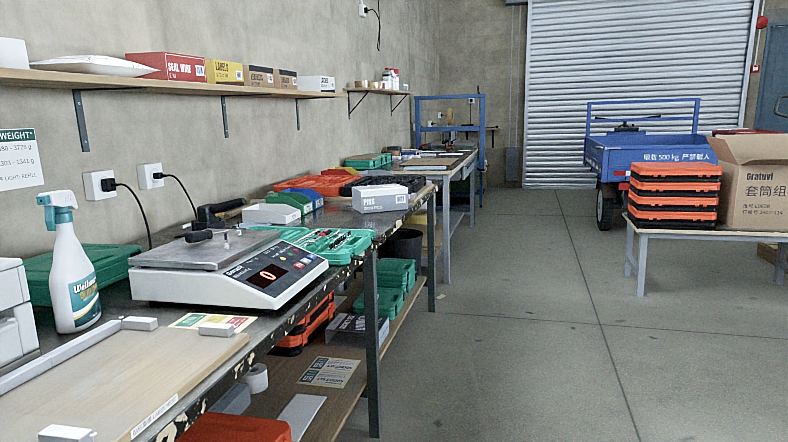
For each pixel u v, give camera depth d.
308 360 2.092
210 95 2.146
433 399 2.188
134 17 1.732
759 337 2.699
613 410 2.085
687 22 6.757
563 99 7.290
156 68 1.598
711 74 6.797
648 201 3.202
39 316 1.089
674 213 3.186
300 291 1.187
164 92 1.838
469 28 7.439
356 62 3.955
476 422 2.024
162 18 1.861
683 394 2.191
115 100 1.659
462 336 2.779
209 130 2.145
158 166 1.806
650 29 6.872
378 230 1.766
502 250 4.414
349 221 1.923
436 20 7.314
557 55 7.200
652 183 3.175
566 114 7.313
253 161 2.495
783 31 6.612
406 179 2.677
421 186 2.551
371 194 2.055
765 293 3.300
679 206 3.169
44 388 0.771
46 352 0.922
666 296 3.282
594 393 2.208
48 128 1.436
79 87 1.433
